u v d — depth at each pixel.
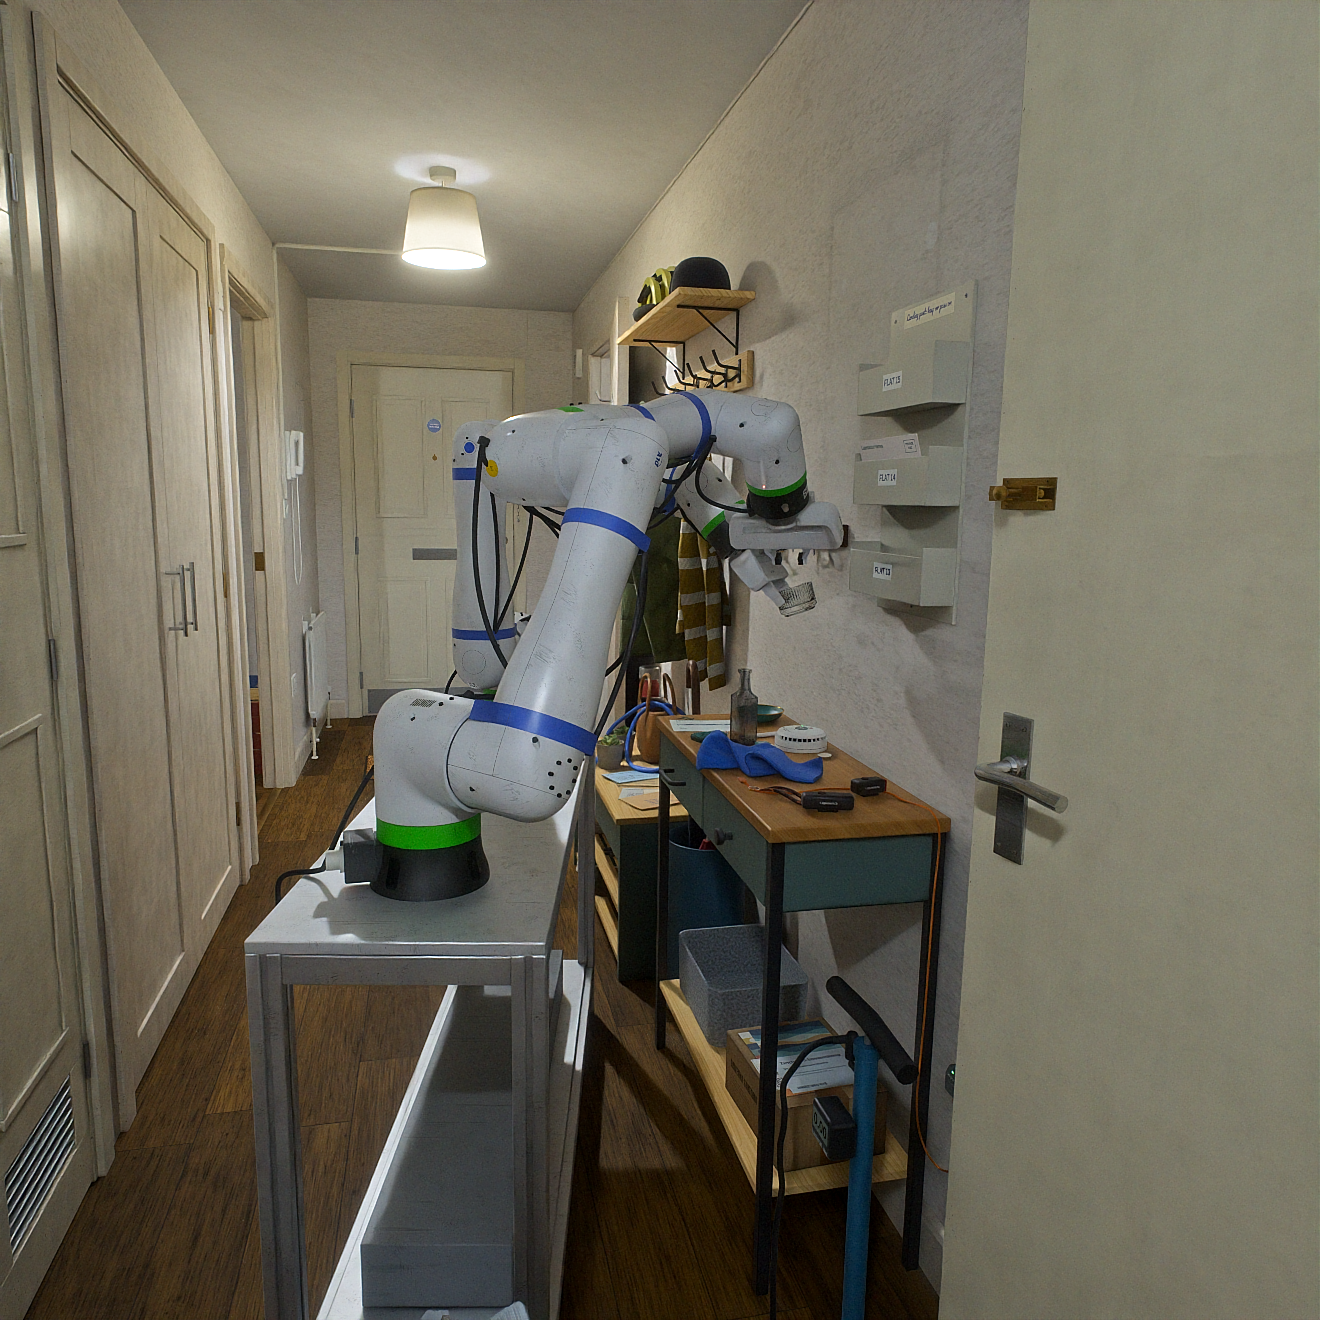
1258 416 0.774
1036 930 1.023
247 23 2.266
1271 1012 0.788
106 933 1.960
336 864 1.278
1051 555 0.979
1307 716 0.750
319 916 1.208
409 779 1.233
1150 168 0.853
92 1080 1.866
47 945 1.680
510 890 1.296
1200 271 0.814
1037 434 0.988
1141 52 0.856
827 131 2.040
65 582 1.755
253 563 4.257
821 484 2.111
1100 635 0.927
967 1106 1.137
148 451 2.377
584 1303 1.618
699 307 2.619
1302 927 0.761
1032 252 0.983
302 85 2.606
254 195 3.578
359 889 1.292
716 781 1.777
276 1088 1.168
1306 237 0.733
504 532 1.959
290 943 1.139
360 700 5.836
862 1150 1.392
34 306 1.644
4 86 1.578
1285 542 0.759
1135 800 0.900
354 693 5.806
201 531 2.903
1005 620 1.042
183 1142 2.003
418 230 3.194
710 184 2.890
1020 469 1.012
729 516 1.774
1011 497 1.005
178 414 2.668
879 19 1.797
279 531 4.259
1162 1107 0.889
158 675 2.422
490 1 2.148
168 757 2.496
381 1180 1.679
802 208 2.185
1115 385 0.898
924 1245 1.690
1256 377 0.774
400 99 2.688
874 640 1.871
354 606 5.727
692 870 2.438
